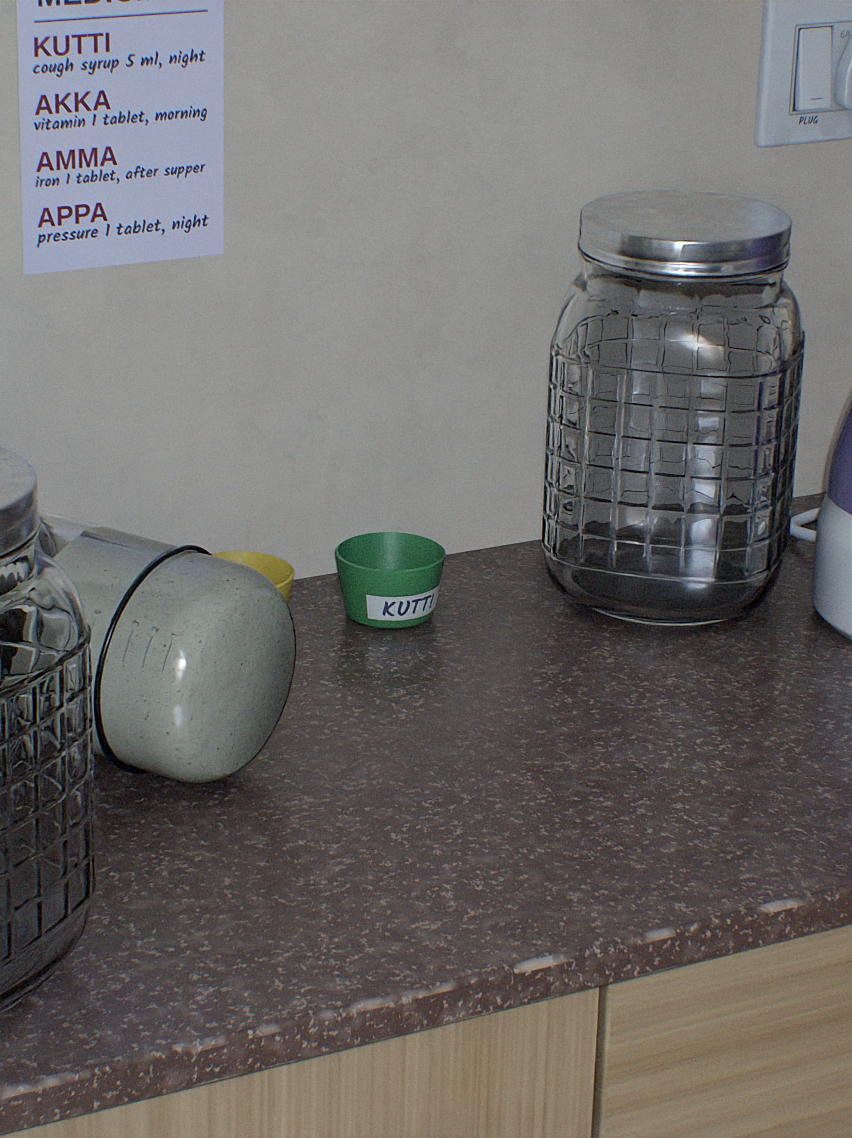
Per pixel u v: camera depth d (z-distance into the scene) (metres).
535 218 1.498
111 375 1.413
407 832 1.225
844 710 1.358
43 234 1.369
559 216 1.505
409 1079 1.131
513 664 1.399
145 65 1.364
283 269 1.438
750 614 1.469
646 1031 1.183
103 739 1.231
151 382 1.424
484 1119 1.157
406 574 1.420
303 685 1.369
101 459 1.426
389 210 1.455
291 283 1.443
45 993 1.090
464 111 1.456
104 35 1.349
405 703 1.352
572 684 1.379
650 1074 1.192
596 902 1.170
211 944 1.129
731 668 1.402
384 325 1.477
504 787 1.269
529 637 1.432
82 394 1.409
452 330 1.497
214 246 1.414
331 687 1.367
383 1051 1.120
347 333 1.468
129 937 1.132
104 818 1.230
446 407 1.512
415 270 1.474
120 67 1.358
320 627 1.437
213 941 1.131
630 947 1.143
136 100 1.368
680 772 1.289
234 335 1.437
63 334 1.393
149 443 1.435
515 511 1.555
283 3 1.389
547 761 1.296
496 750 1.306
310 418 1.475
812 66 1.534
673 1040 1.192
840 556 1.427
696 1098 1.209
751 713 1.352
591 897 1.174
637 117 1.507
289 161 1.419
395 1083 1.129
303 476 1.484
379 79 1.427
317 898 1.167
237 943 1.130
